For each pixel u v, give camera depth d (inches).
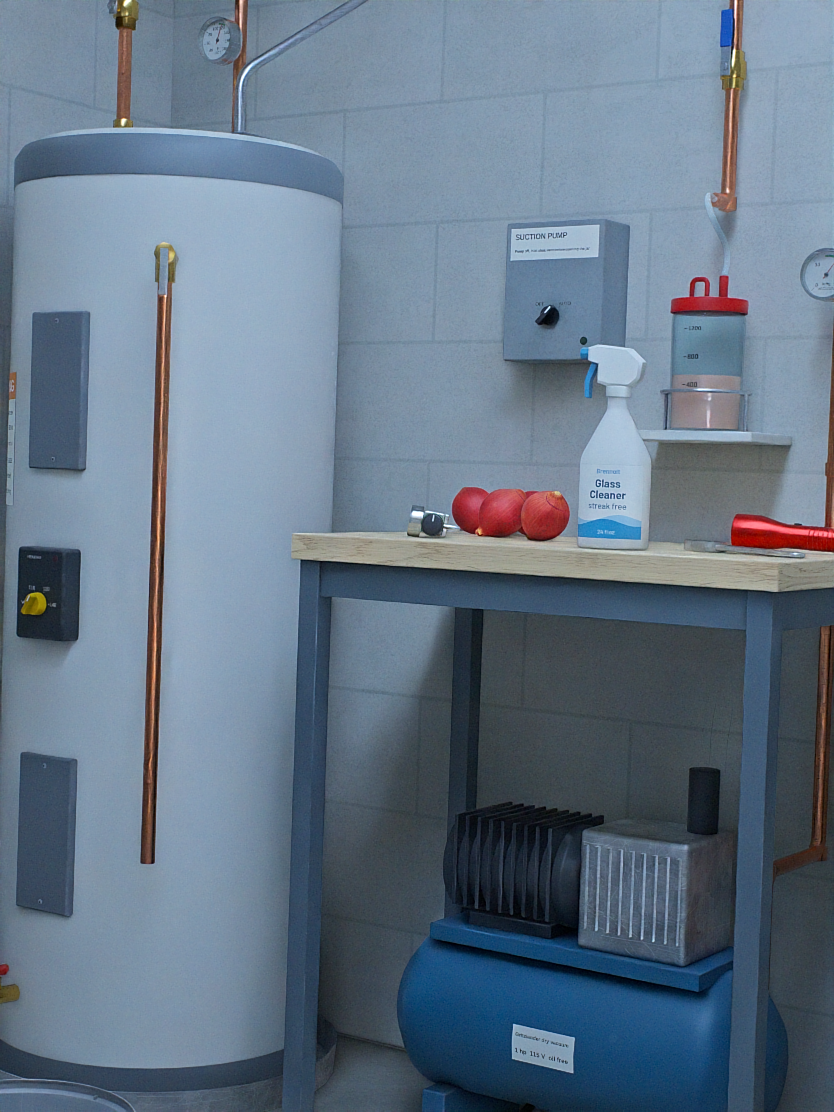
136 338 112.63
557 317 118.34
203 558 113.60
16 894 116.53
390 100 129.58
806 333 112.97
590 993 105.35
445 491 127.44
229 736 114.80
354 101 131.27
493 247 125.10
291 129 134.37
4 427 128.49
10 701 118.43
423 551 103.82
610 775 120.68
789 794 113.91
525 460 123.92
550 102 122.57
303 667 109.04
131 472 112.94
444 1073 110.72
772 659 93.08
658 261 118.37
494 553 101.27
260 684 115.83
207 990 114.97
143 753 113.51
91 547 113.62
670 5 117.73
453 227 126.84
